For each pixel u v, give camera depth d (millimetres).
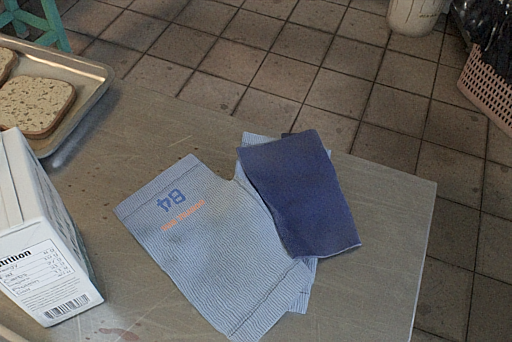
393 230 495
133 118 573
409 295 450
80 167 522
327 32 2104
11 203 296
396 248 481
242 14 2151
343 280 456
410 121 1783
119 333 412
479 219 1520
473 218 1522
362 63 1982
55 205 359
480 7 1602
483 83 1770
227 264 447
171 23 2077
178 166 526
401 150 1688
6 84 574
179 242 462
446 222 1506
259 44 2023
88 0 2151
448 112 1825
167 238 467
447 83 1932
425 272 1391
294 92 1849
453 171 1641
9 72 602
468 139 1741
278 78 1895
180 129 567
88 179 513
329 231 480
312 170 525
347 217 487
